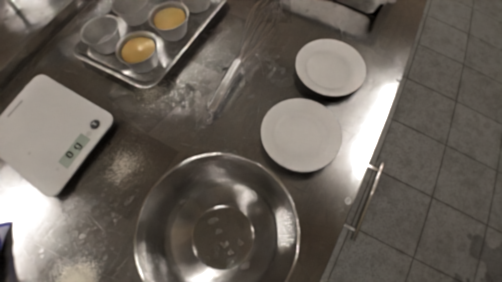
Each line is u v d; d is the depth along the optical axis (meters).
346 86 0.498
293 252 0.323
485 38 1.652
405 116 1.414
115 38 0.523
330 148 0.440
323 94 0.484
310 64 0.528
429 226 1.184
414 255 1.136
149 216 0.353
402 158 1.320
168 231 0.383
